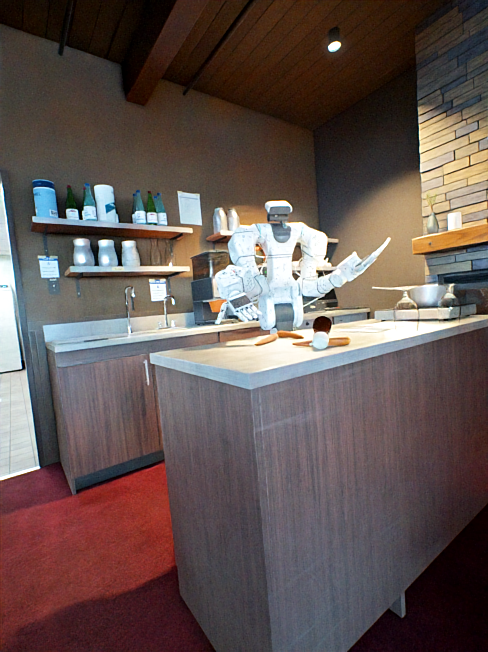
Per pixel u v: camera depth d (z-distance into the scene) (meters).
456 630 1.007
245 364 0.789
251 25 2.418
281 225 1.762
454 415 1.261
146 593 1.234
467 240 2.261
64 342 1.973
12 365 7.376
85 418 1.990
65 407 1.928
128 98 2.685
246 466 0.746
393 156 3.232
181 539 1.142
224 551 0.883
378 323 1.573
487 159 2.268
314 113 3.625
